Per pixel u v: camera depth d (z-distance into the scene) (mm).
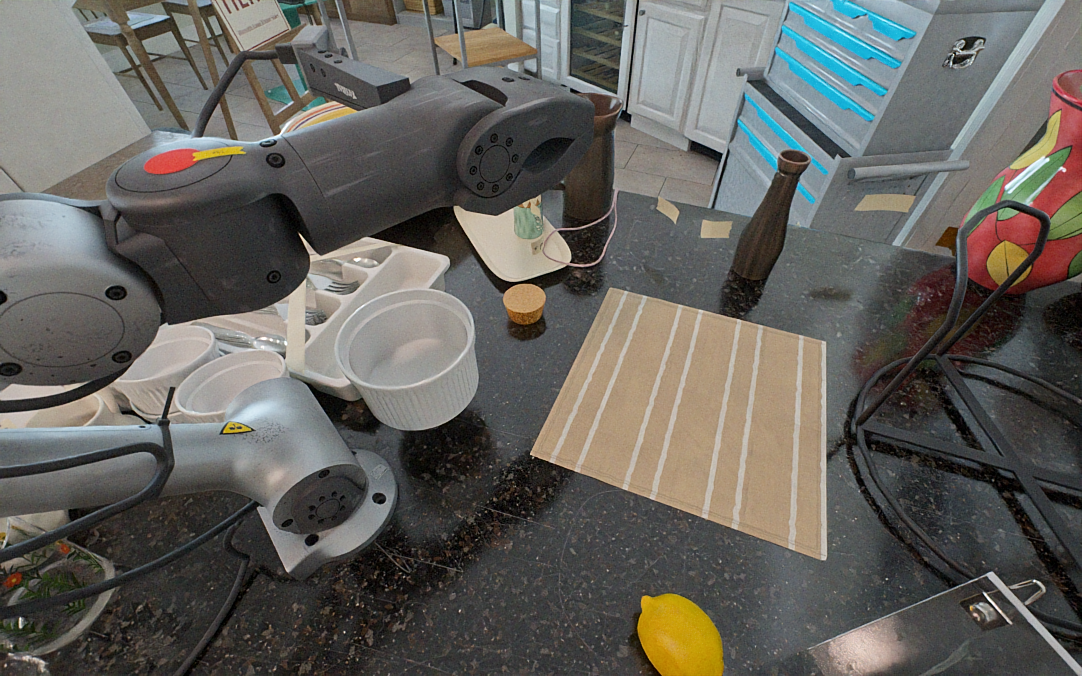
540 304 586
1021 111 1463
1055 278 578
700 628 332
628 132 3001
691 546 418
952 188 1687
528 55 2635
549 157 330
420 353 481
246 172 217
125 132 2118
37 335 189
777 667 359
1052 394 529
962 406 518
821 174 1331
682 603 348
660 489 452
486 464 471
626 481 458
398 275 635
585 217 749
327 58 305
